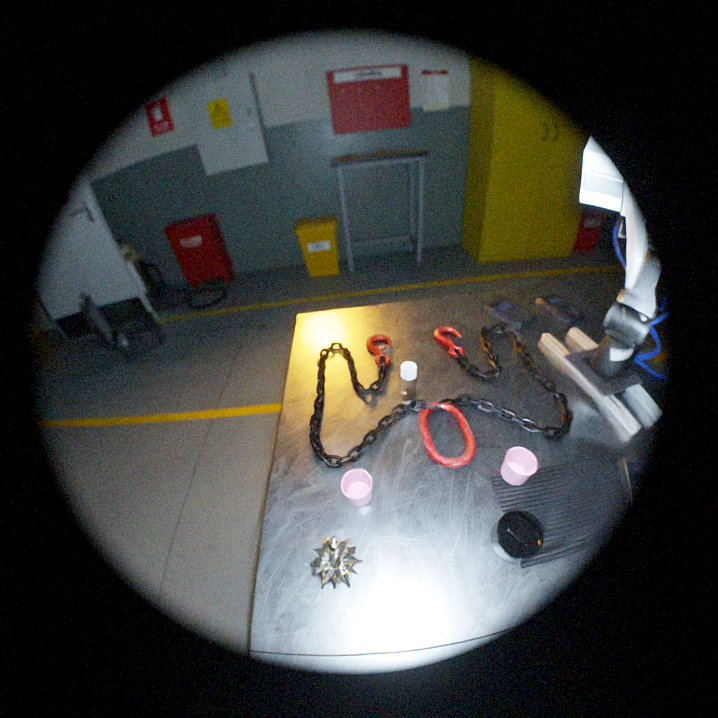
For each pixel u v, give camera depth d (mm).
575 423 493
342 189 2033
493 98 1602
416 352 700
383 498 445
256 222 2510
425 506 426
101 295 2051
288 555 393
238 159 2029
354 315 861
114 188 2187
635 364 572
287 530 422
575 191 1963
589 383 547
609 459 427
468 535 385
